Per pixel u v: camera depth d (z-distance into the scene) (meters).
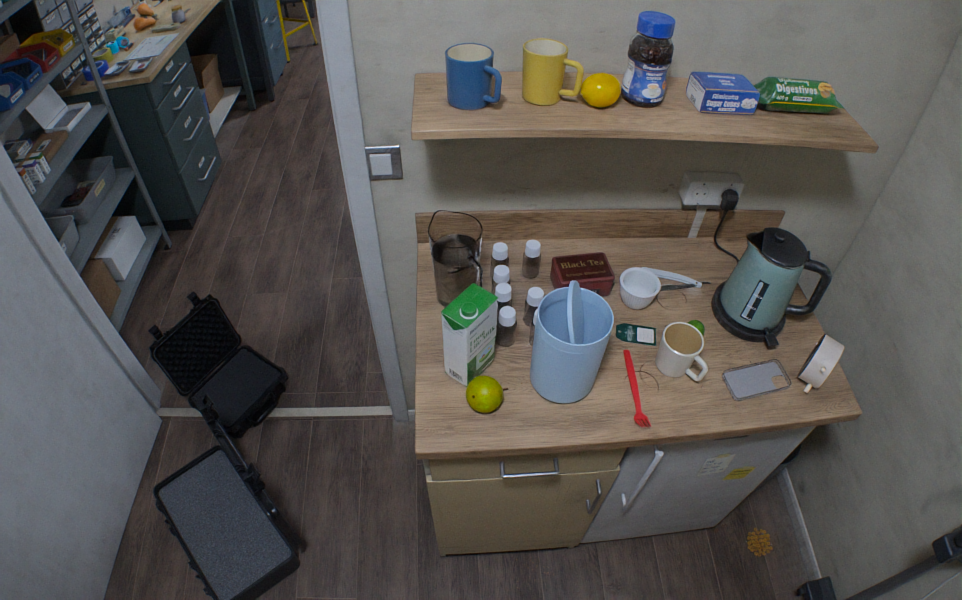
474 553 1.722
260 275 2.503
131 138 2.238
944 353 1.121
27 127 1.934
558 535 1.550
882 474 1.335
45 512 1.290
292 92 3.649
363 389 2.123
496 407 1.049
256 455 1.920
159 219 2.497
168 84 2.241
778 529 1.756
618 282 1.306
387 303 1.537
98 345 1.586
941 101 1.062
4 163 1.174
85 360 1.518
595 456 1.141
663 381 1.127
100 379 1.596
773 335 1.157
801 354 1.174
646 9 0.964
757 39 1.009
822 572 1.574
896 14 0.942
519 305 1.254
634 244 1.394
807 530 1.687
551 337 0.947
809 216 1.393
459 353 1.038
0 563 1.079
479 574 1.677
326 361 2.202
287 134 3.287
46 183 1.636
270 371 2.036
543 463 1.147
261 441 1.959
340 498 1.831
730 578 1.651
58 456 1.372
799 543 1.708
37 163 1.630
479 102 0.940
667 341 1.151
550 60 0.893
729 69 1.063
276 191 2.912
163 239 2.662
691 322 1.176
